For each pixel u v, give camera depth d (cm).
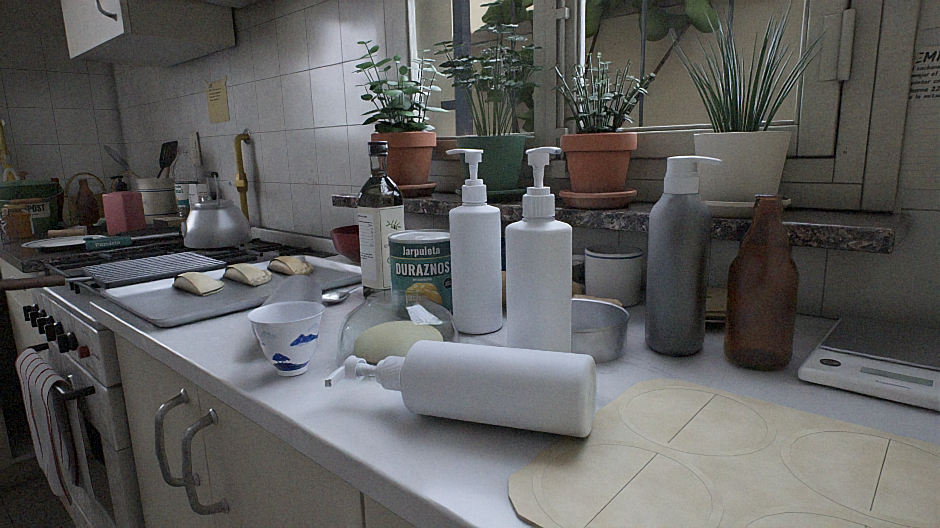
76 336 107.7
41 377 110.1
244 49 167.0
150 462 94.8
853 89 67.5
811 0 68.3
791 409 49.0
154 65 200.6
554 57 93.4
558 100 94.7
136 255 136.6
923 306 67.3
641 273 82.8
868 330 63.4
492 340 69.4
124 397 99.3
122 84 243.5
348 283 99.4
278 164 164.7
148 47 167.2
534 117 99.2
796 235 62.0
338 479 51.7
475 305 70.7
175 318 77.4
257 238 159.1
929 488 37.5
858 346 58.6
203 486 78.1
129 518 104.1
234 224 146.2
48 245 148.9
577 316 72.2
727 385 54.8
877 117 66.4
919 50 63.5
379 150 84.7
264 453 62.1
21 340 172.1
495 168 92.3
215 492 75.1
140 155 242.9
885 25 64.5
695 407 49.8
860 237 58.0
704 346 65.4
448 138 114.4
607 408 50.1
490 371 45.4
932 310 66.7
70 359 115.5
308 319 57.8
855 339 60.7
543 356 45.4
